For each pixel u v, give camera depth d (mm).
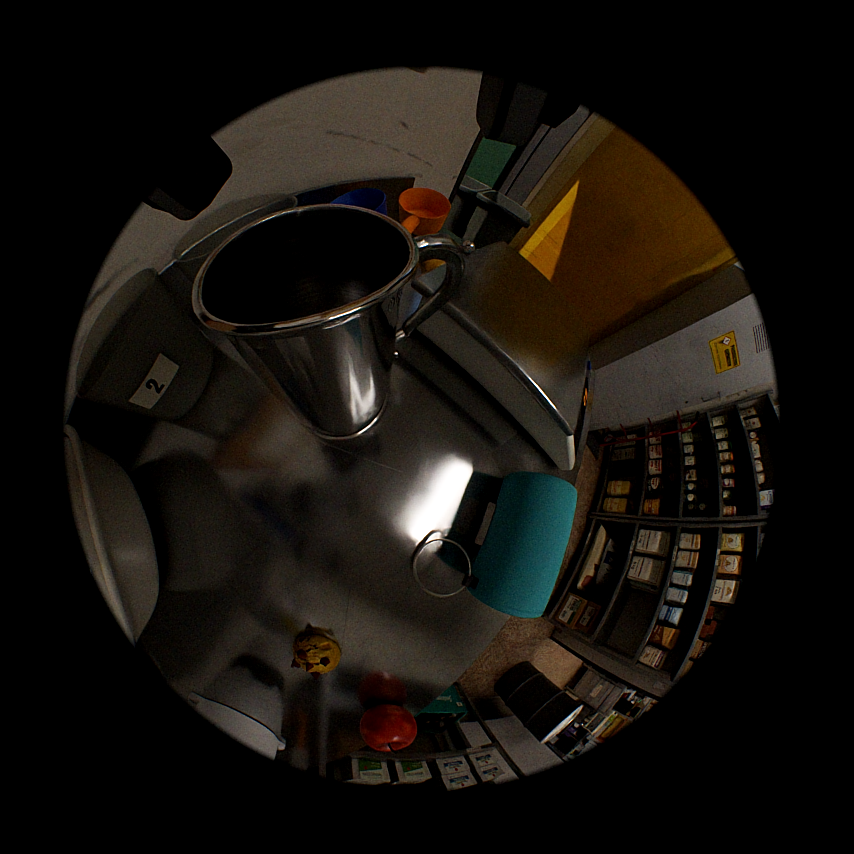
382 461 173
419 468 182
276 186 99
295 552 133
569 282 1027
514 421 227
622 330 936
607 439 1630
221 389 135
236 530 118
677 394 633
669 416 1005
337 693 93
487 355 169
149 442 91
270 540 128
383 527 161
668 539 621
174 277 73
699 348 367
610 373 989
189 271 86
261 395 149
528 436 230
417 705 109
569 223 674
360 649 123
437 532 174
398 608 146
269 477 140
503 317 156
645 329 704
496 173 531
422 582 159
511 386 180
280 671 84
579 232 681
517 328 159
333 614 127
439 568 167
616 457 1497
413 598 153
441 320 168
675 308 462
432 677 130
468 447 201
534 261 1076
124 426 72
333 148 91
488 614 168
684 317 395
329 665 94
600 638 598
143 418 89
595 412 1308
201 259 90
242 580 107
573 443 193
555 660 1025
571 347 189
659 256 388
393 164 173
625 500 1159
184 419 115
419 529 170
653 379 743
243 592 104
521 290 182
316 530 143
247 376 147
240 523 121
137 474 76
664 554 588
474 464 199
